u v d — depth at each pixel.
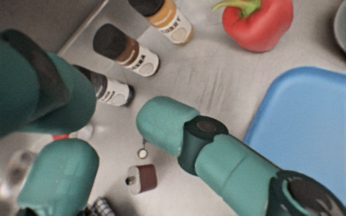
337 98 0.218
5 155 0.496
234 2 0.219
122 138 0.368
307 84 0.235
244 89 0.274
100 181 0.375
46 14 0.298
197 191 0.278
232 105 0.278
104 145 0.388
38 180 0.059
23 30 0.301
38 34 0.316
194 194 0.279
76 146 0.066
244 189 0.051
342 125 0.211
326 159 0.212
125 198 0.338
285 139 0.235
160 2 0.249
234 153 0.058
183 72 0.329
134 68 0.314
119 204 0.342
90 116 0.060
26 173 0.466
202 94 0.304
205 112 0.296
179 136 0.069
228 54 0.296
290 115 0.238
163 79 0.347
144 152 0.330
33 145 0.518
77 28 0.338
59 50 0.355
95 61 0.393
